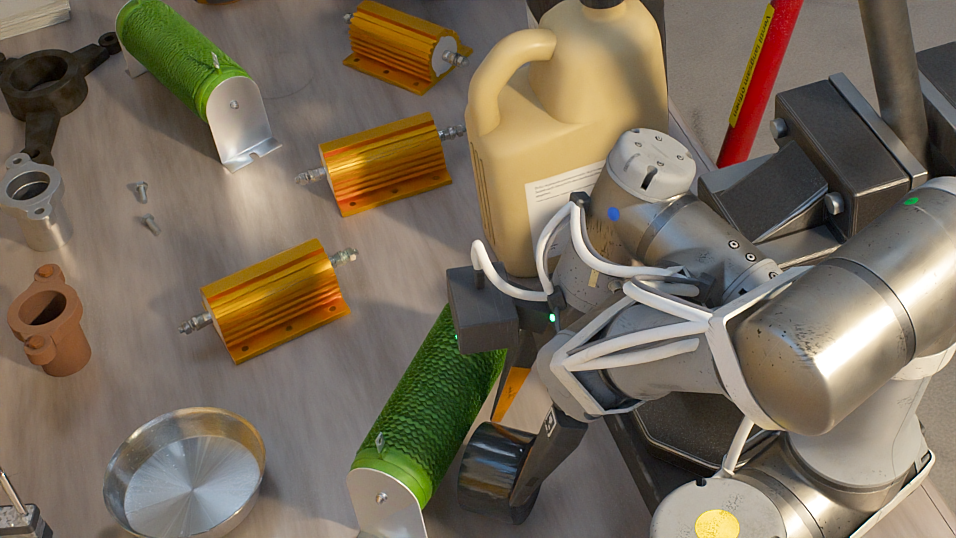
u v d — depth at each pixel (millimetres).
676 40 3193
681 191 1033
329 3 1892
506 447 1231
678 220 1020
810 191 1141
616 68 1338
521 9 1831
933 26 3120
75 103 1787
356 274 1522
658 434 1233
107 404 1431
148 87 1806
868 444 935
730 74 3085
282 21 1875
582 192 1076
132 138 1735
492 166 1382
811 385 759
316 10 1884
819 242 1141
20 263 1598
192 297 1526
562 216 1074
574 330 969
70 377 1464
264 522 1305
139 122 1757
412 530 1245
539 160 1373
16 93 1761
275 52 1828
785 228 1146
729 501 959
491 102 1363
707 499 962
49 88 1760
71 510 1341
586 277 1082
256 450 1336
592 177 1409
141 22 1725
